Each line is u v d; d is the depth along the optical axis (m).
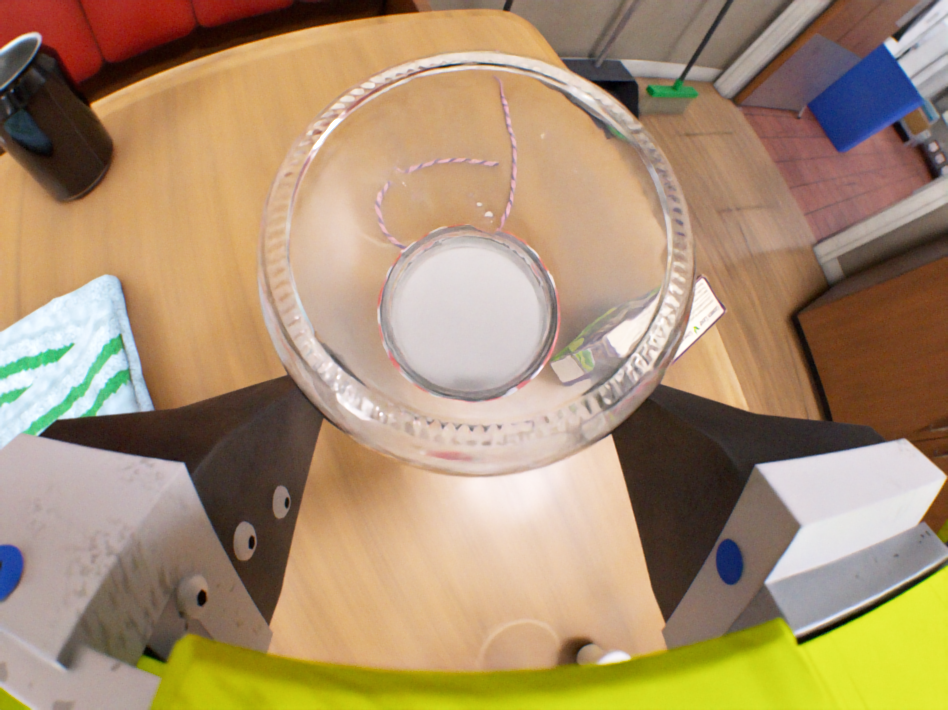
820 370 1.265
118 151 0.222
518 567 0.232
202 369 0.213
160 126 0.235
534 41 0.340
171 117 0.238
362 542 0.215
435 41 0.310
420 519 0.226
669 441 0.067
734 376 0.305
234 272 0.230
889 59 1.312
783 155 1.698
